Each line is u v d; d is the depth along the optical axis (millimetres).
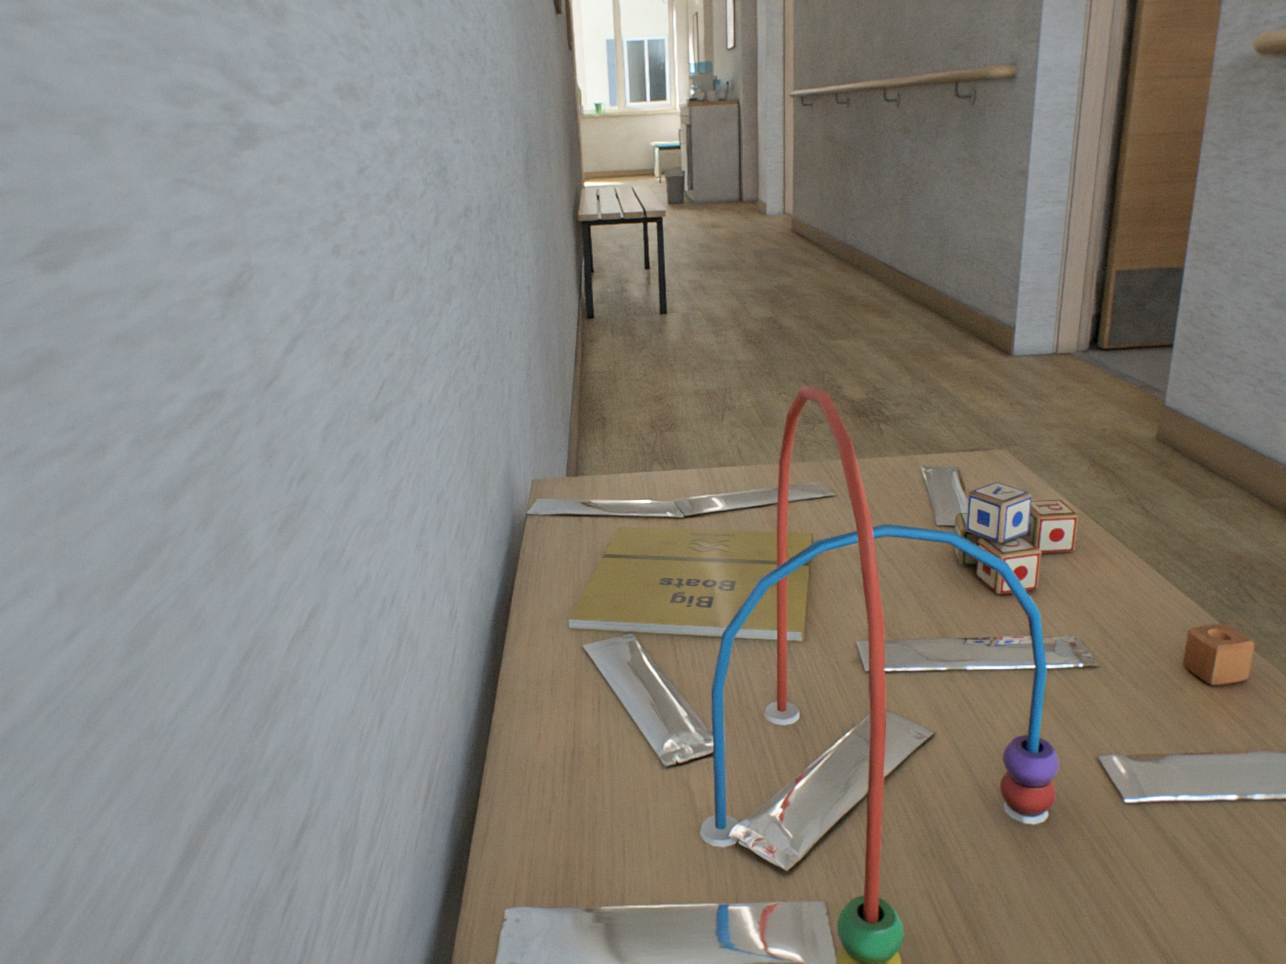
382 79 504
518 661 676
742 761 560
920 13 4023
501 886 478
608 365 3465
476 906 467
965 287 3714
